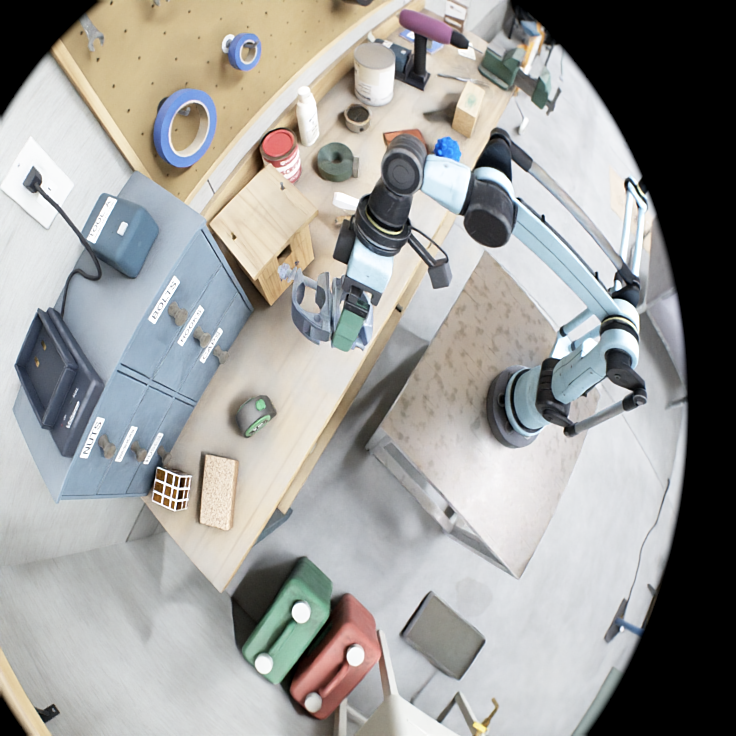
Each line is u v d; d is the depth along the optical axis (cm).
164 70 38.0
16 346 42.1
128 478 58.6
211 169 61.5
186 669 87.7
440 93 73.9
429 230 69.1
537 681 122.1
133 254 39.8
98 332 42.8
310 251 67.8
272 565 147.5
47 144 30.3
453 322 79.4
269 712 97.0
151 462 64.1
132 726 55.5
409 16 56.7
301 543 147.3
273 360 69.5
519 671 125.0
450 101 73.3
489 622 131.7
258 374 69.5
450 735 76.7
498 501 73.0
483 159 29.1
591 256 144.7
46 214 36.1
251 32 45.6
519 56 59.9
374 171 72.4
